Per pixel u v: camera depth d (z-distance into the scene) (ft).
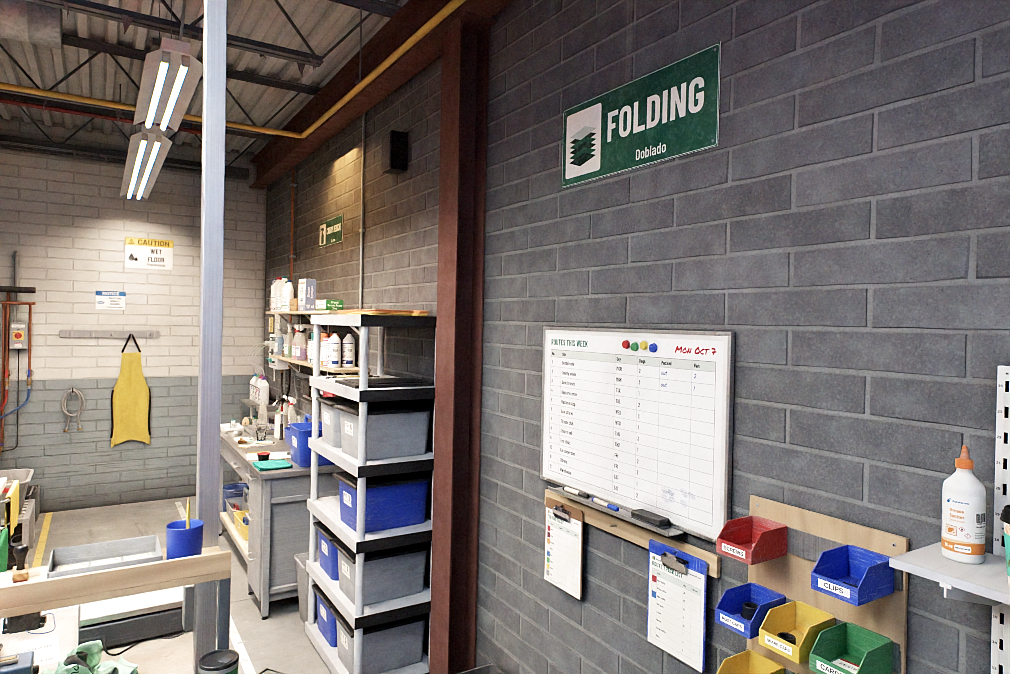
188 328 21.848
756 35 5.884
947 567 3.960
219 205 5.570
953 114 4.525
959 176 4.489
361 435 10.236
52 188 19.845
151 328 21.280
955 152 4.512
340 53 14.166
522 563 8.979
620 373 7.264
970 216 4.429
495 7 9.384
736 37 6.080
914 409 4.709
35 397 19.723
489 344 9.835
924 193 4.680
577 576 7.786
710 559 6.167
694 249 6.454
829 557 4.894
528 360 8.917
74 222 20.147
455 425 10.100
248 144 21.362
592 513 7.636
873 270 4.968
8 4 10.446
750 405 5.880
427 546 11.162
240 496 19.430
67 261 20.075
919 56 4.716
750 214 5.912
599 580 7.623
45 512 19.919
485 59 9.940
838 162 5.225
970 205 4.430
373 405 11.241
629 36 7.298
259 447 15.622
